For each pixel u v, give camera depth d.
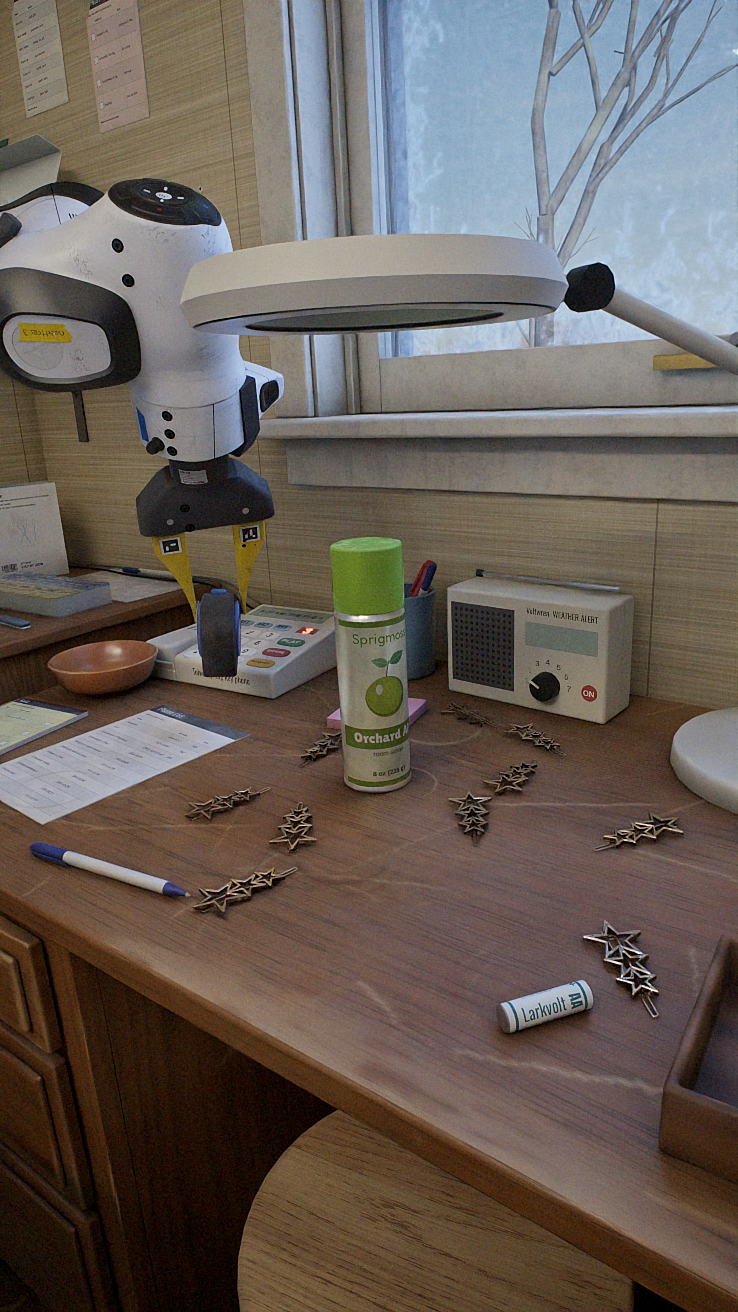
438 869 0.571
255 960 0.488
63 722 0.851
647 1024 0.426
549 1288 0.585
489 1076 0.399
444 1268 0.603
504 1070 0.402
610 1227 0.326
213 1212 0.751
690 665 0.838
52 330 0.547
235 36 0.949
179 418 0.613
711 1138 0.339
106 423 1.272
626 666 0.810
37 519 1.258
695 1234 0.320
